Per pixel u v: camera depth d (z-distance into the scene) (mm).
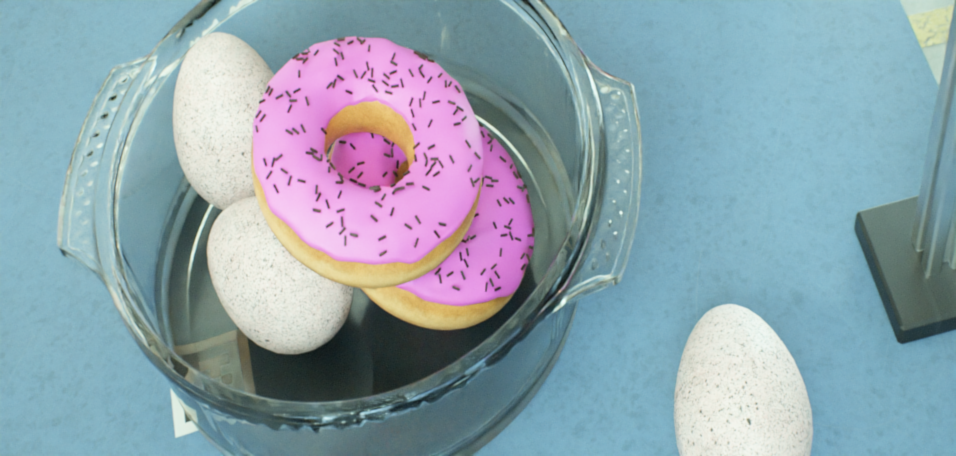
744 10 801
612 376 686
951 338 679
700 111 766
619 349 693
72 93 817
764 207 729
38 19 851
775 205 729
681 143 756
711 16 801
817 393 671
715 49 788
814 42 783
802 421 611
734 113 763
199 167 709
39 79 825
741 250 717
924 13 1973
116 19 845
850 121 753
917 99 756
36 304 741
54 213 772
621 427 671
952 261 682
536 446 670
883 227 701
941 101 629
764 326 631
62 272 751
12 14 855
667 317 700
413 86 653
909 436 655
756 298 701
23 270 754
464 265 659
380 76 654
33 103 816
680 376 632
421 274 629
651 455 662
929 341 680
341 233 609
